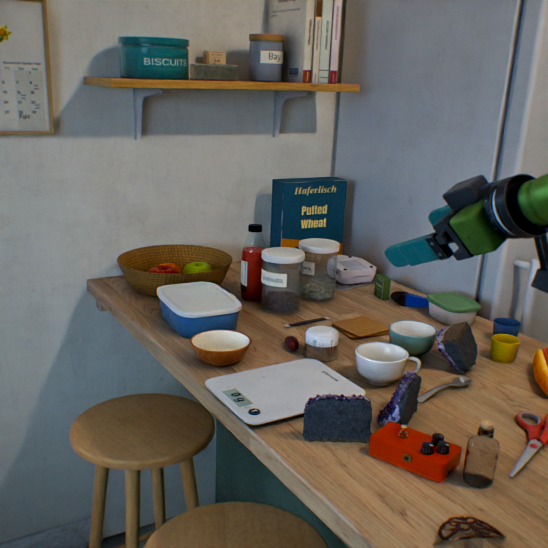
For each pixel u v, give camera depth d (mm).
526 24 1336
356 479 901
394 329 1321
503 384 1196
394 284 1746
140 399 1613
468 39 1466
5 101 1478
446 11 1508
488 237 649
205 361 1217
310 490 883
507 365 1276
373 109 1768
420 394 1148
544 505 859
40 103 1515
